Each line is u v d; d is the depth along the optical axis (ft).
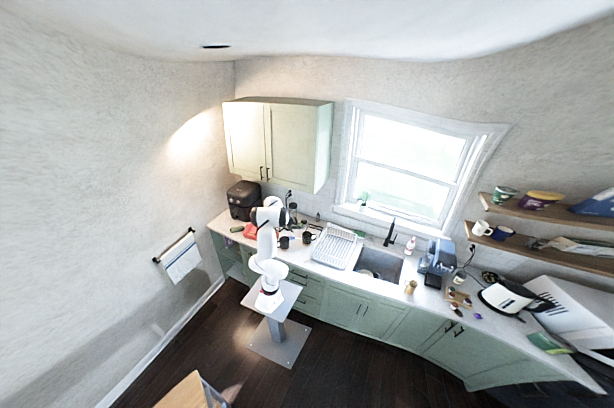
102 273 4.148
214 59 4.563
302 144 5.195
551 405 4.727
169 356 5.985
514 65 3.442
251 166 6.294
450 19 1.488
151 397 5.315
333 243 6.541
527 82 3.480
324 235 6.835
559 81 3.415
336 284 5.739
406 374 5.676
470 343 4.606
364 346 6.484
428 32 1.708
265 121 5.280
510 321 4.309
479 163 4.233
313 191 5.719
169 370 5.700
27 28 2.992
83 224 3.660
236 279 8.525
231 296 8.206
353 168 6.308
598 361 4.198
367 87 4.693
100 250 3.999
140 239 4.827
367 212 6.532
